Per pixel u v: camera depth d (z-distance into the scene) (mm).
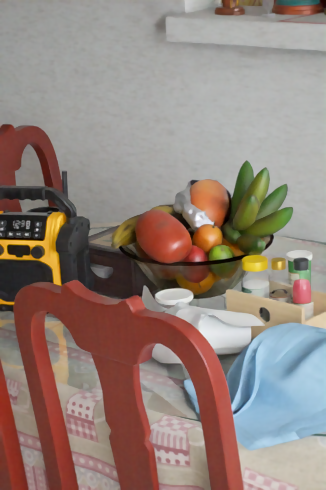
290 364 1945
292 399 1903
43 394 1972
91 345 1833
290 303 2353
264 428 1860
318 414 1881
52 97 3231
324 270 2570
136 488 1912
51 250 2352
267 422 1879
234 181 2903
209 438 1735
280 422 1876
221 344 2110
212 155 2927
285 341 1968
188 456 1882
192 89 2916
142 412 1836
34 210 2622
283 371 1933
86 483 2052
